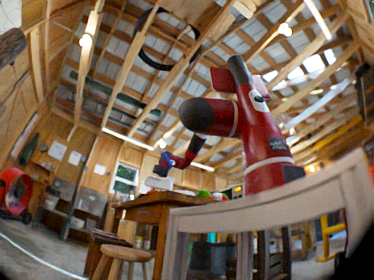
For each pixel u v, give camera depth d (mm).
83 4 2426
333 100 2539
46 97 2801
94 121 3671
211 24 1528
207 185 4401
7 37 687
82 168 2977
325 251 702
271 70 2740
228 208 219
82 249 1519
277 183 246
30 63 1758
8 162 1862
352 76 1493
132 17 2662
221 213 226
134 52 1850
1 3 747
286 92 3320
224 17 1527
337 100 2431
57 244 1266
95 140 3496
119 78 2180
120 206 1132
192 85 3608
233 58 638
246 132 402
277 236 1472
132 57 1908
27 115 2235
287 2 1500
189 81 3559
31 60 1717
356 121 2131
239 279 285
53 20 1851
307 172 4207
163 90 2258
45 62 2122
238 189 899
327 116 2241
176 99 3705
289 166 261
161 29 2915
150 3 2434
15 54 806
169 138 4136
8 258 364
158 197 642
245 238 372
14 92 1658
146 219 710
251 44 2516
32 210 1868
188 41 3078
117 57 3104
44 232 1505
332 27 1143
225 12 1370
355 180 83
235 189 922
